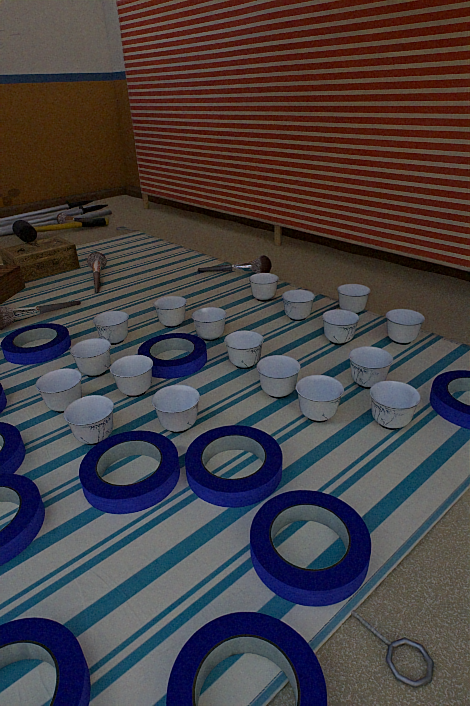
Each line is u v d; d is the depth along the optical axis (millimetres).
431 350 821
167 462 567
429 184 978
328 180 1168
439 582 450
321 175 1179
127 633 414
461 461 582
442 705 359
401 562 471
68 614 431
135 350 864
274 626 390
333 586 419
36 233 1523
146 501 531
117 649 403
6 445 606
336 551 477
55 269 1243
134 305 1045
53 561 481
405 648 397
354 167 1099
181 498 548
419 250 1049
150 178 1778
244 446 611
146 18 1475
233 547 487
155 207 1922
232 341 803
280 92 1183
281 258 1292
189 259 1309
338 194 1161
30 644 386
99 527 516
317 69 1081
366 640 404
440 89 898
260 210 1390
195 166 1547
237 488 526
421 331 883
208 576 459
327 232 1228
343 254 1314
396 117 981
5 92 1798
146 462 603
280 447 618
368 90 1006
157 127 1630
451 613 423
